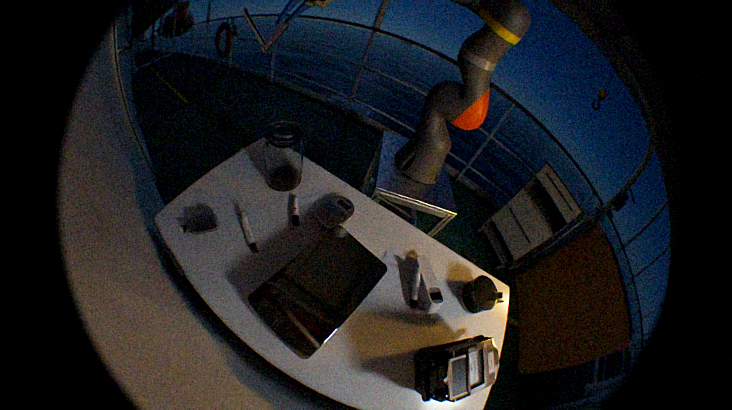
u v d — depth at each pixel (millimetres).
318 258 345
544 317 816
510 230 1188
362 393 233
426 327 358
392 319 354
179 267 248
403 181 800
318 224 447
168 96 1412
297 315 266
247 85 1999
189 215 329
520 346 865
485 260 1344
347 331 314
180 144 1080
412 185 803
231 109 1568
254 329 256
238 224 373
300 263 327
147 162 676
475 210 1709
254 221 393
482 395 244
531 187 1157
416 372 272
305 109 1910
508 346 875
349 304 307
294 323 256
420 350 309
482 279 416
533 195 1074
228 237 345
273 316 250
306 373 235
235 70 2305
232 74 2171
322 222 438
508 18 239
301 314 270
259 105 1739
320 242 367
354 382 246
